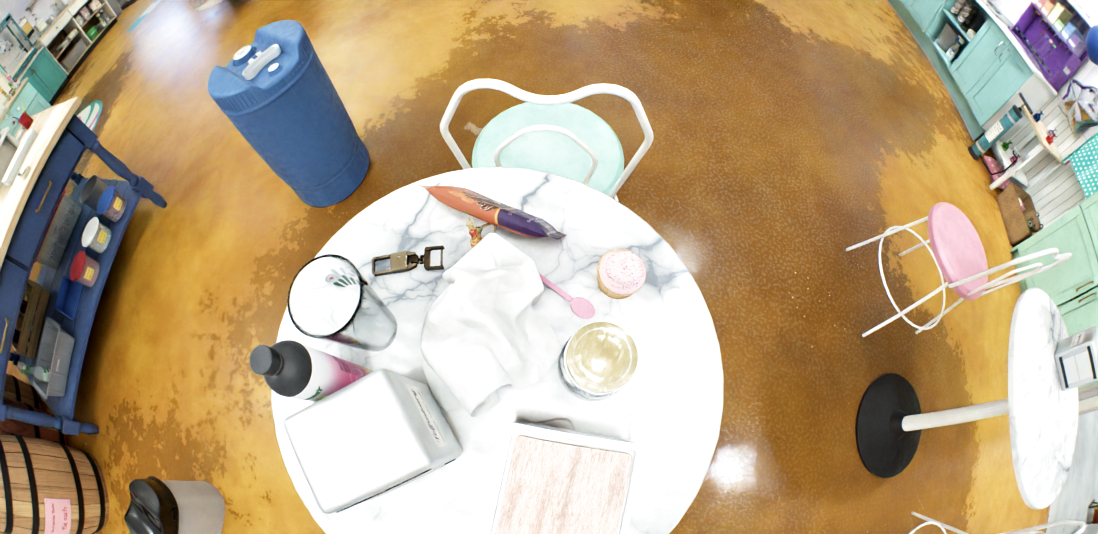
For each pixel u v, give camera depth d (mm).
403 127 1568
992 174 1521
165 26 2325
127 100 1873
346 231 546
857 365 1172
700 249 1353
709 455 429
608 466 306
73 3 1867
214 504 898
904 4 2226
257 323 1228
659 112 1607
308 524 965
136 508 640
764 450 1076
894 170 1549
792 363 1187
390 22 1902
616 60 1741
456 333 454
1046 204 1204
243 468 1017
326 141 1156
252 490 989
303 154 1117
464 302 440
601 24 1865
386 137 1548
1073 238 816
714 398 457
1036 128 1066
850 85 1798
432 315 446
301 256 1334
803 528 955
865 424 1064
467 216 555
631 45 1795
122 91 1945
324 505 274
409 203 564
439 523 397
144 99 1839
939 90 1941
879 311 1253
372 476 288
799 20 2049
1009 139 1531
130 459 953
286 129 1001
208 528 836
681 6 1985
